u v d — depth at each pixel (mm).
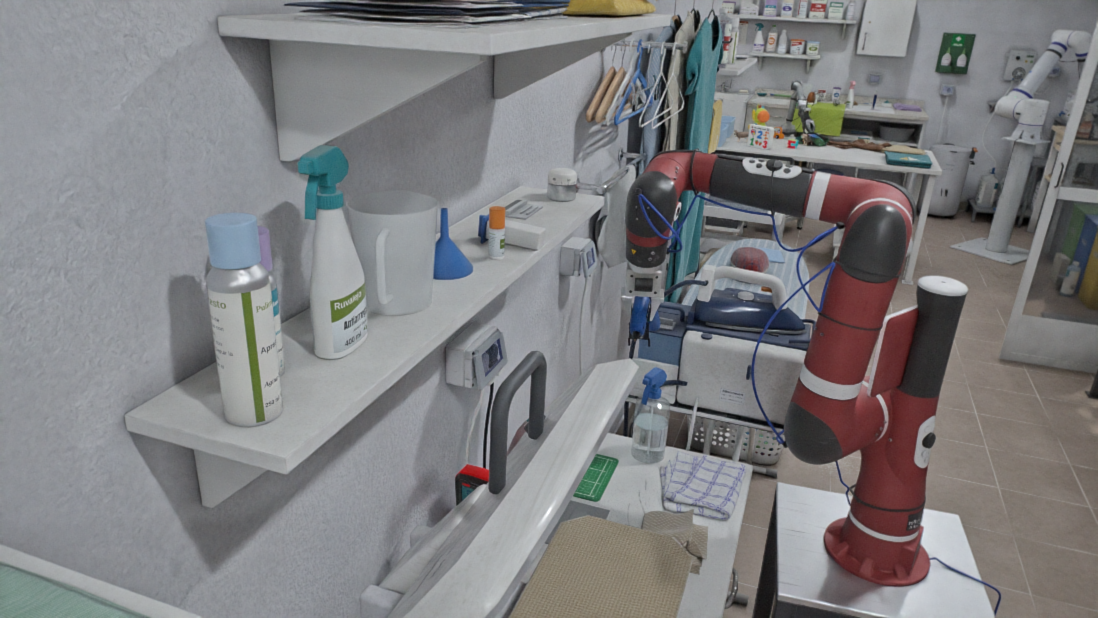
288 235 1003
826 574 1568
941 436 3510
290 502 1108
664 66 2539
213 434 768
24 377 687
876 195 1329
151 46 755
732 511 1628
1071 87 6679
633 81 2119
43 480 722
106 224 740
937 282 1402
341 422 821
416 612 817
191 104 814
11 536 701
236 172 894
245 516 1016
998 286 5391
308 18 817
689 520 1552
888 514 1531
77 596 575
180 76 794
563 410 1121
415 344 974
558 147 1966
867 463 1563
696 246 3081
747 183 1466
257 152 922
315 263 889
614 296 2854
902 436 1490
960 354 4331
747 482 1754
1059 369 4202
